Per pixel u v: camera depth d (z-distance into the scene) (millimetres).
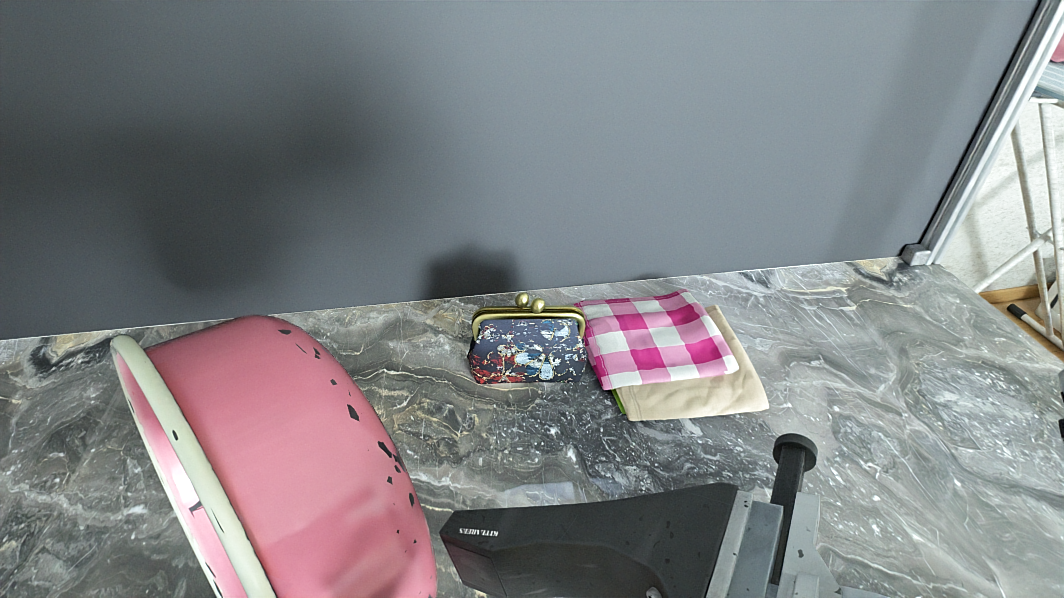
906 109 505
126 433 411
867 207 571
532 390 456
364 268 510
